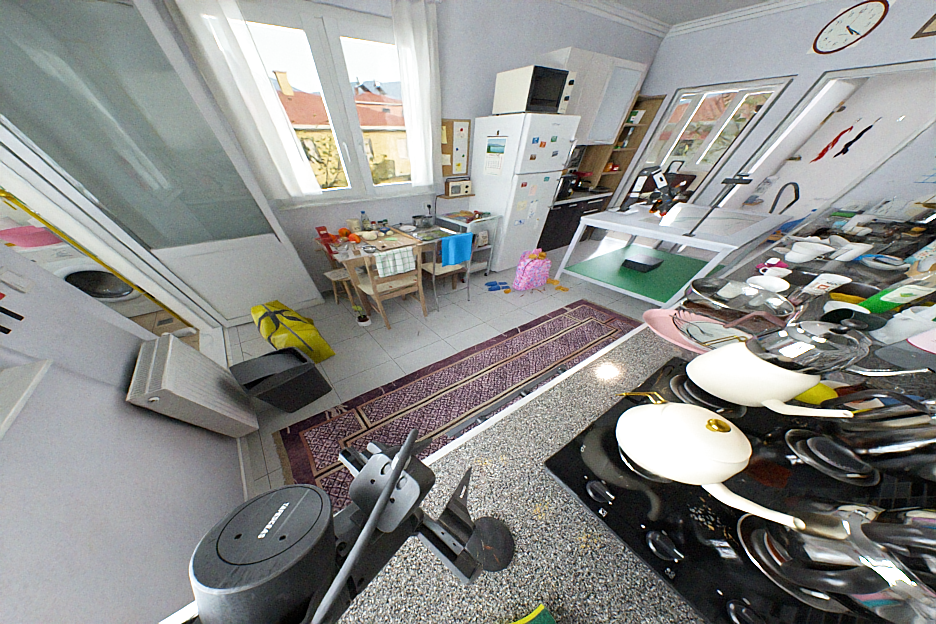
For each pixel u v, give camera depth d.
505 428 0.571
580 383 0.674
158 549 0.657
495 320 2.210
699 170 4.561
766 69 2.220
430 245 2.076
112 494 0.640
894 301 0.880
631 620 0.341
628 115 2.641
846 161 3.115
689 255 3.395
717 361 0.544
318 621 0.103
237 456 1.197
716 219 2.084
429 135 2.073
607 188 3.340
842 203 2.275
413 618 0.345
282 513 0.142
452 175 2.388
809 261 1.321
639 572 0.379
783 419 0.546
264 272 1.971
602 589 0.365
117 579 0.550
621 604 0.353
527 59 2.032
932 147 1.877
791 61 2.116
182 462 0.893
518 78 1.724
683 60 2.535
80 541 0.534
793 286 1.101
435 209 2.522
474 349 1.898
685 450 0.364
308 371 1.330
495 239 2.668
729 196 2.839
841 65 1.972
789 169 3.454
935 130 1.840
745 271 1.229
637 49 2.493
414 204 2.408
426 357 1.839
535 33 1.933
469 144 2.262
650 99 2.754
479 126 2.115
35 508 0.505
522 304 2.421
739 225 1.935
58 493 0.549
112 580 0.542
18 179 1.200
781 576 0.350
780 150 2.569
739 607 0.315
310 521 0.138
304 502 0.150
